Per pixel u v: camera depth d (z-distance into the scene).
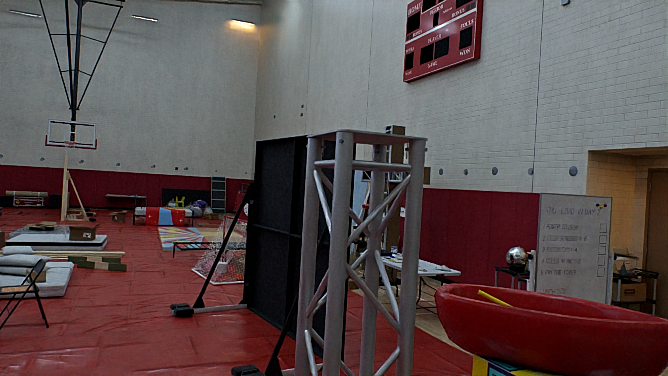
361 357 1.632
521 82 8.011
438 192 9.937
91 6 23.277
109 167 23.761
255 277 6.868
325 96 16.512
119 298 6.973
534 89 7.737
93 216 19.463
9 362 4.464
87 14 23.218
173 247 10.707
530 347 2.006
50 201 22.122
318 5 17.697
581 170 6.836
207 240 13.353
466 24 9.229
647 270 6.809
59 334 5.301
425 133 10.615
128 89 24.013
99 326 5.657
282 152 6.305
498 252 8.213
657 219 6.817
